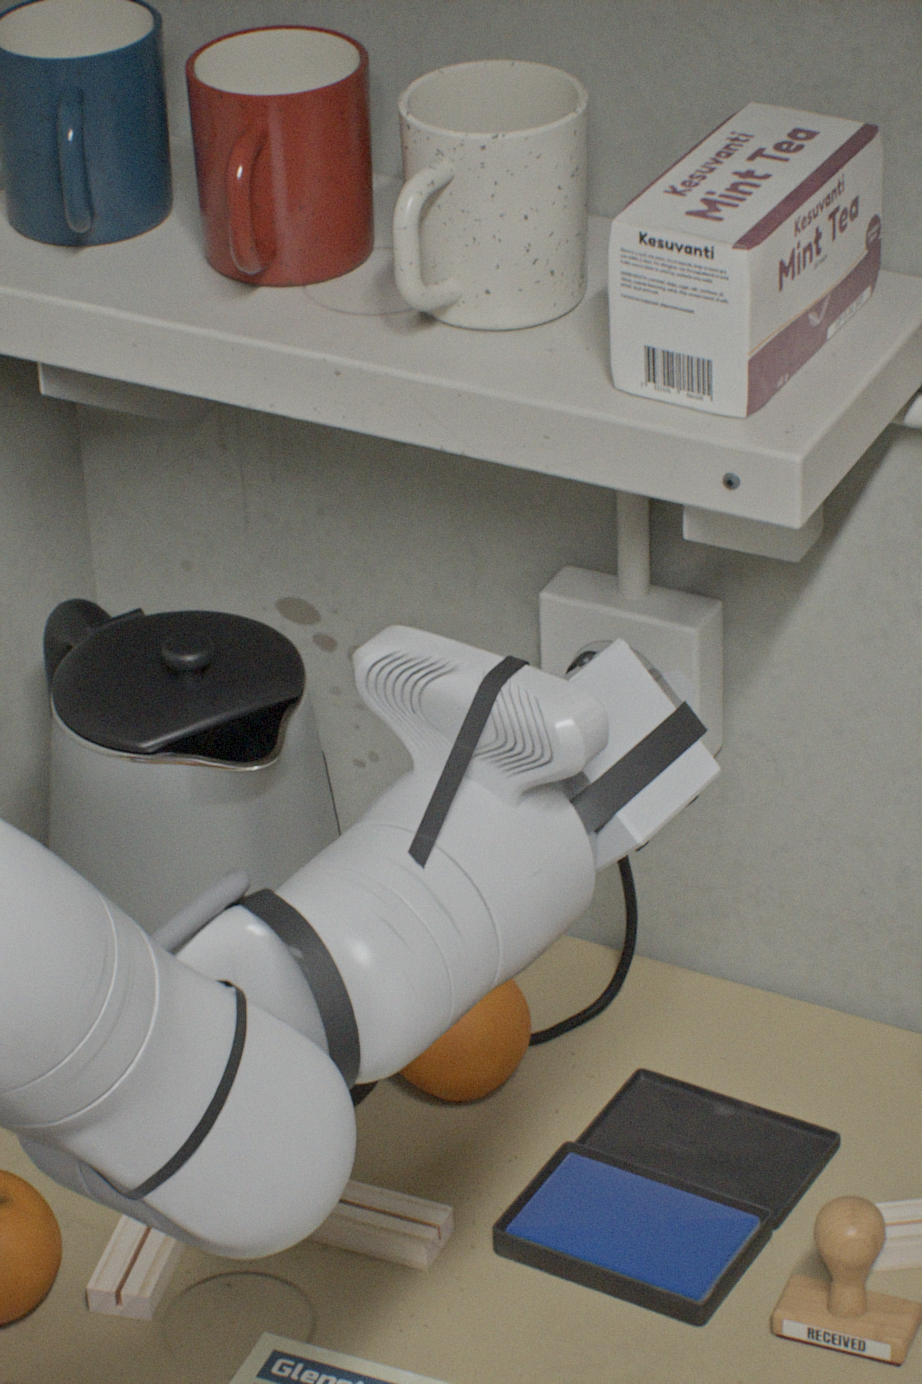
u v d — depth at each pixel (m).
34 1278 1.624
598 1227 1.669
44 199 1.627
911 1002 1.802
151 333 1.582
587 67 1.613
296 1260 1.679
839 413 1.486
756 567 1.710
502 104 1.572
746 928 1.828
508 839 1.173
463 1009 1.165
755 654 1.737
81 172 1.578
